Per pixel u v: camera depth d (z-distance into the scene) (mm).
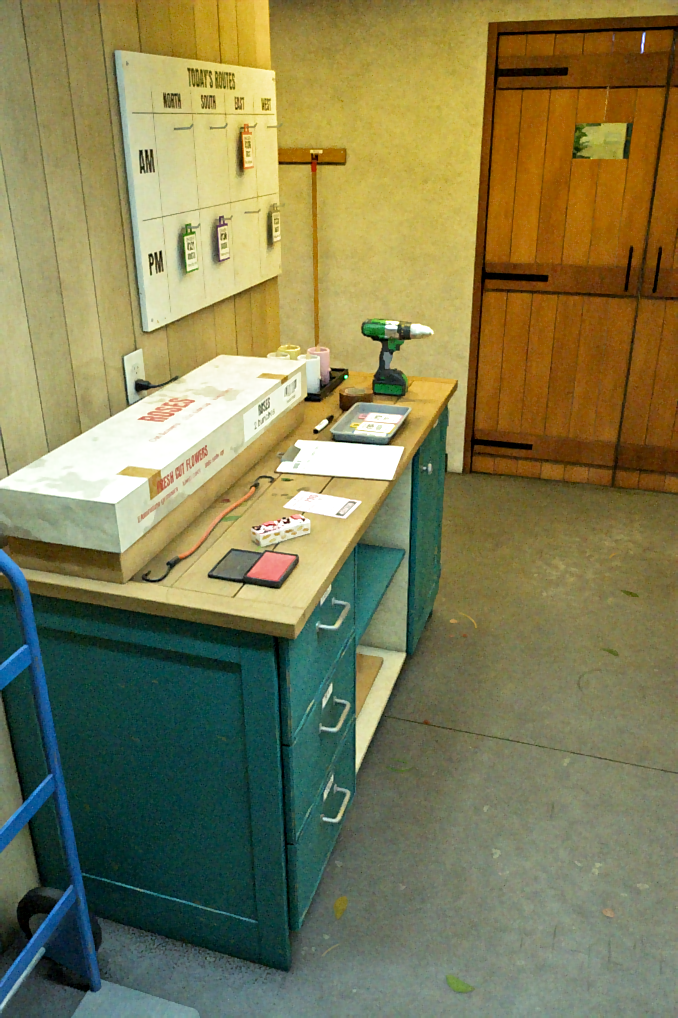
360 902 1986
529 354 4065
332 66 3801
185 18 2130
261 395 2061
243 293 2665
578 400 4082
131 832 1800
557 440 4180
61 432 1842
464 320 4077
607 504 4030
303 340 4371
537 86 3591
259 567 1583
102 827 1823
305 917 1950
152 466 1633
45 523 1545
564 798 2287
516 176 3769
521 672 2809
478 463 4368
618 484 4188
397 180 3912
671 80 3448
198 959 1854
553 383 4086
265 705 1534
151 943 1891
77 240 1815
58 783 1544
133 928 1926
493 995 1773
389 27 3668
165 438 1778
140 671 1601
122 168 1942
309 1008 1750
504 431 4257
